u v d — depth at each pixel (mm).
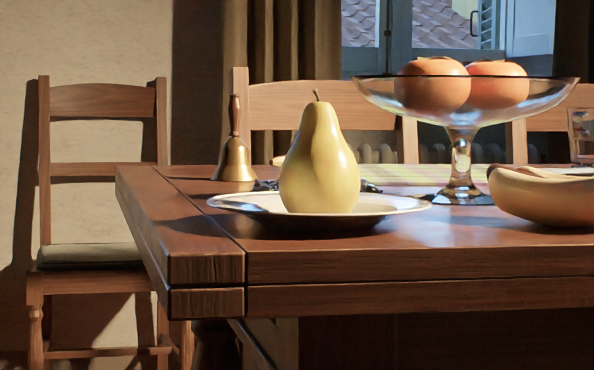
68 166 3008
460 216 947
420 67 1039
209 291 717
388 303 746
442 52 3585
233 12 2869
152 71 3112
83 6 3052
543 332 847
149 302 3173
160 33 3107
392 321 806
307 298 732
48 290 2623
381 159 3160
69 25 3049
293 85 2008
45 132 2979
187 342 2716
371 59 3533
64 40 3049
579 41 3092
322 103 858
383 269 743
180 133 3147
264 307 726
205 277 715
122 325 3161
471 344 835
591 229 863
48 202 2966
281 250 726
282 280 727
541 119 2103
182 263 711
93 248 2858
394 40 3532
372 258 740
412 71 1042
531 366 848
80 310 3130
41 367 2640
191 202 1057
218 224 869
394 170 1481
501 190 894
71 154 3083
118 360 3168
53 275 2623
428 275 750
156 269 801
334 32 2980
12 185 3055
